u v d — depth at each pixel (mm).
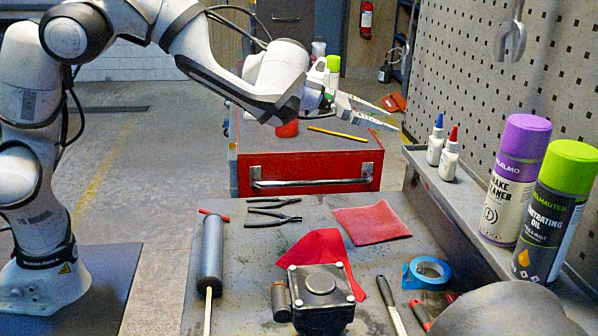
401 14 5656
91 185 3147
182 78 5576
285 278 1042
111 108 4599
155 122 4279
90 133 3988
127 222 2752
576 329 387
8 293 966
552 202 558
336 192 1592
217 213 1190
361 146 1569
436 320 442
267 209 1310
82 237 2595
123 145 3778
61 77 828
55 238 937
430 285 1014
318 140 1604
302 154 1500
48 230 917
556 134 663
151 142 3853
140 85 5353
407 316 945
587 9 591
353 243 1174
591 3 583
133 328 1998
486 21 841
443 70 1032
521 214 677
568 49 630
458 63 959
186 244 2574
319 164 1528
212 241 1075
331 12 5673
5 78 767
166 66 5477
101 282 1064
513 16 672
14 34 748
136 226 2717
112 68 5390
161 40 788
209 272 972
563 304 591
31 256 931
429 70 1109
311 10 2643
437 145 935
